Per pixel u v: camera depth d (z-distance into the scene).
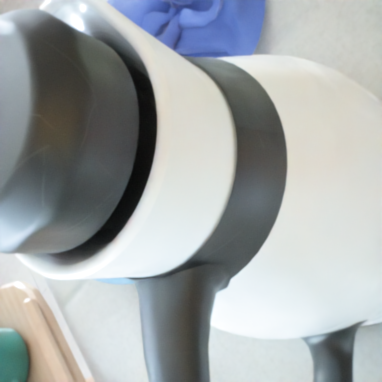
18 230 0.120
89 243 0.162
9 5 1.970
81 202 0.122
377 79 0.321
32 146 0.113
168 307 0.160
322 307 0.196
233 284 0.175
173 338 0.156
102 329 0.431
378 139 0.194
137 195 0.146
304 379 0.324
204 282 0.162
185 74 0.144
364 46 0.328
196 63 0.166
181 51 0.381
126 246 0.133
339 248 0.182
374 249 0.191
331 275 0.186
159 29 0.377
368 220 0.186
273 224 0.164
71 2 0.159
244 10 0.365
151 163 0.145
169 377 0.154
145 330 0.164
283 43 0.362
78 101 0.115
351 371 0.238
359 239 0.185
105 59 0.128
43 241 0.127
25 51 0.118
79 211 0.123
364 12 0.331
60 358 0.428
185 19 0.369
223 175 0.149
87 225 0.129
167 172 0.129
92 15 0.156
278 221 0.166
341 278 0.189
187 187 0.137
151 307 0.164
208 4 0.373
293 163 0.167
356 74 0.329
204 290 0.161
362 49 0.328
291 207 0.167
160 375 0.156
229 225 0.156
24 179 0.114
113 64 0.130
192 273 0.162
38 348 0.454
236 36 0.367
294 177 0.167
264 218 0.162
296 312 0.195
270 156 0.161
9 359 0.438
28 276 1.694
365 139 0.189
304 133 0.173
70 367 0.431
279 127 0.166
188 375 0.153
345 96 0.196
